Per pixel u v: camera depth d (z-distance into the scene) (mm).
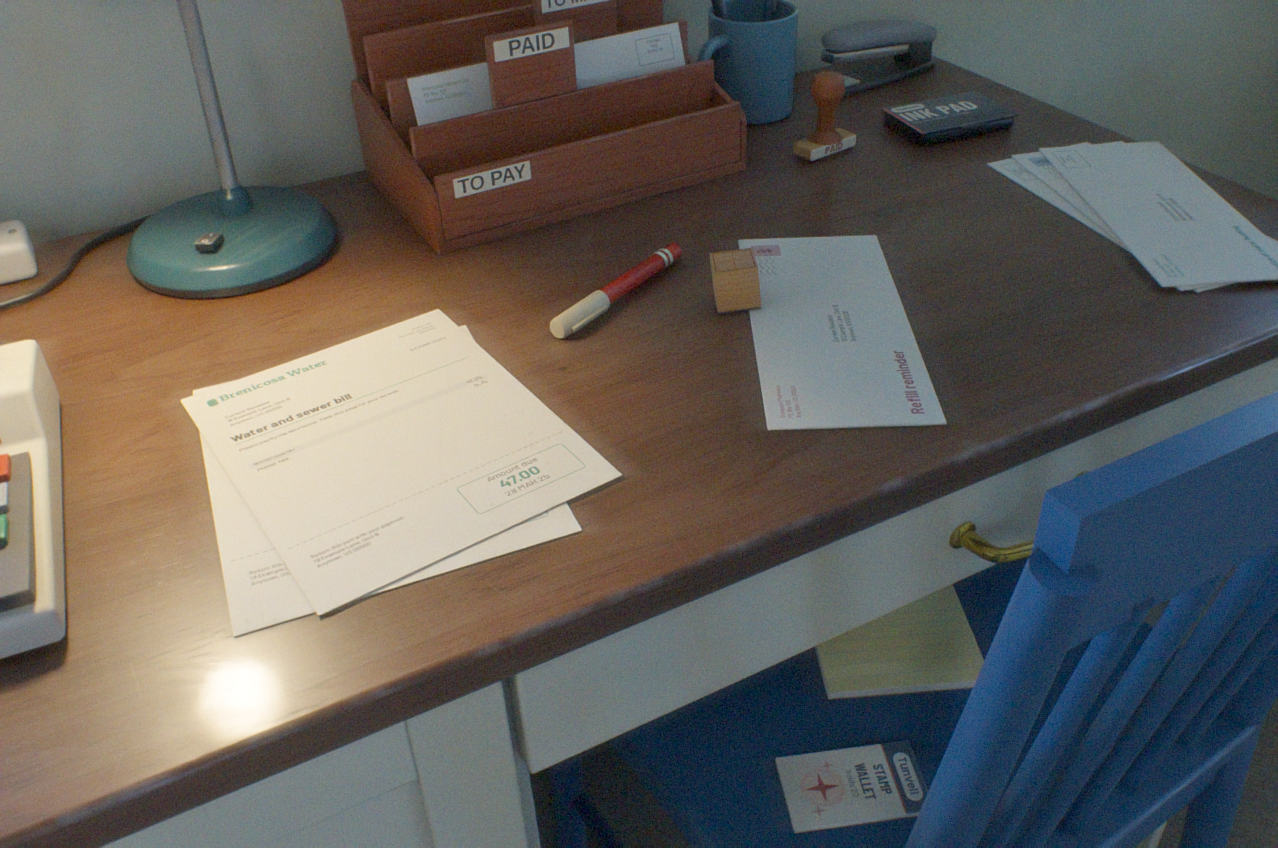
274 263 814
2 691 517
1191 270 789
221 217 858
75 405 705
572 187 884
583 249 855
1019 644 437
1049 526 420
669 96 937
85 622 551
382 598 559
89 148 895
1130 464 426
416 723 539
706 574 579
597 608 553
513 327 765
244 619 548
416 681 518
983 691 468
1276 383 779
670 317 770
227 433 671
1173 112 1514
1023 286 790
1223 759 819
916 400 678
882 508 623
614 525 598
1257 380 764
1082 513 405
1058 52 1354
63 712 506
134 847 494
